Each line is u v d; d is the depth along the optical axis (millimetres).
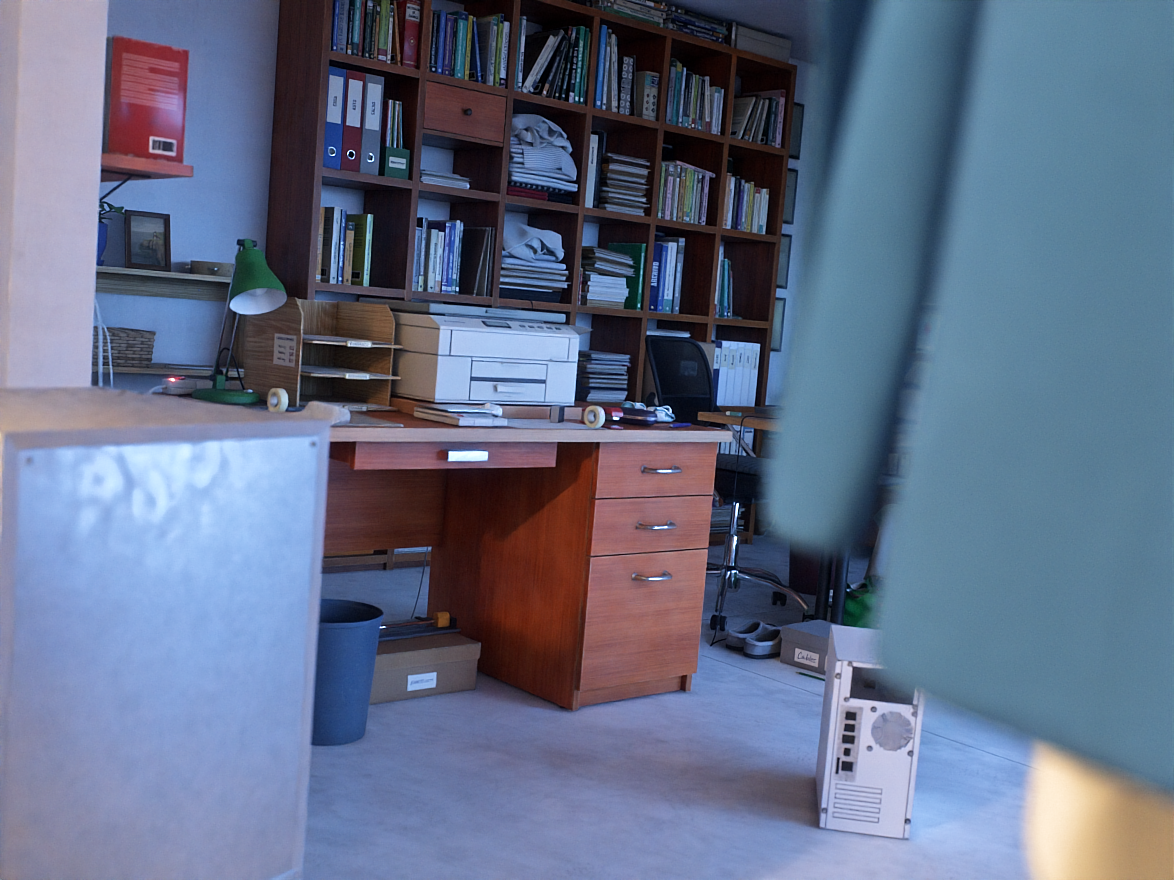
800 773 3133
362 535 3728
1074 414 426
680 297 6182
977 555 447
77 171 2389
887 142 477
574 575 3452
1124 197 414
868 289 485
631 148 5836
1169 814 497
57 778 1438
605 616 3466
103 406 1674
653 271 5810
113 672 1486
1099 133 418
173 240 4744
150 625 1524
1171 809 497
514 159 5237
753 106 6083
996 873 2630
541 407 3517
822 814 2785
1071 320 425
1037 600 436
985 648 447
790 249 6819
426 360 3339
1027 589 438
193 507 1558
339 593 4635
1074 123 422
